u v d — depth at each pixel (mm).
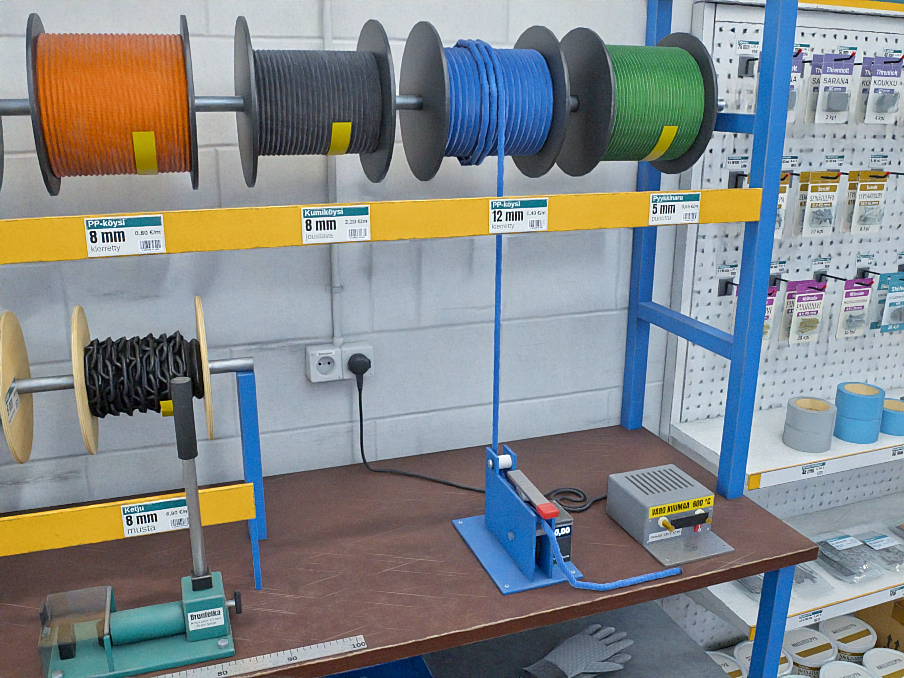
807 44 1856
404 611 1286
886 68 1796
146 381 1301
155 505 1234
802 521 2247
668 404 2028
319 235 1207
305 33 1526
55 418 1562
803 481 2251
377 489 1687
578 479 1735
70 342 1534
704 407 2050
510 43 1668
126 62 1141
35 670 1133
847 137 1973
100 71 1122
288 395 1714
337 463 1797
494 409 1481
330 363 1696
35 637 1204
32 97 1069
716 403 2060
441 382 1829
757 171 1470
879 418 1907
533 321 1867
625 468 1786
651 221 1397
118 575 1370
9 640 1195
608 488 1573
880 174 1873
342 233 1218
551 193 1794
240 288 1618
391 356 1770
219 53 1484
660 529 1470
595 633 1754
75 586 1336
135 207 1508
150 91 1144
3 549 1174
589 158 1453
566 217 1341
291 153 1311
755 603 1879
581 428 1996
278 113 1233
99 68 1123
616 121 1412
